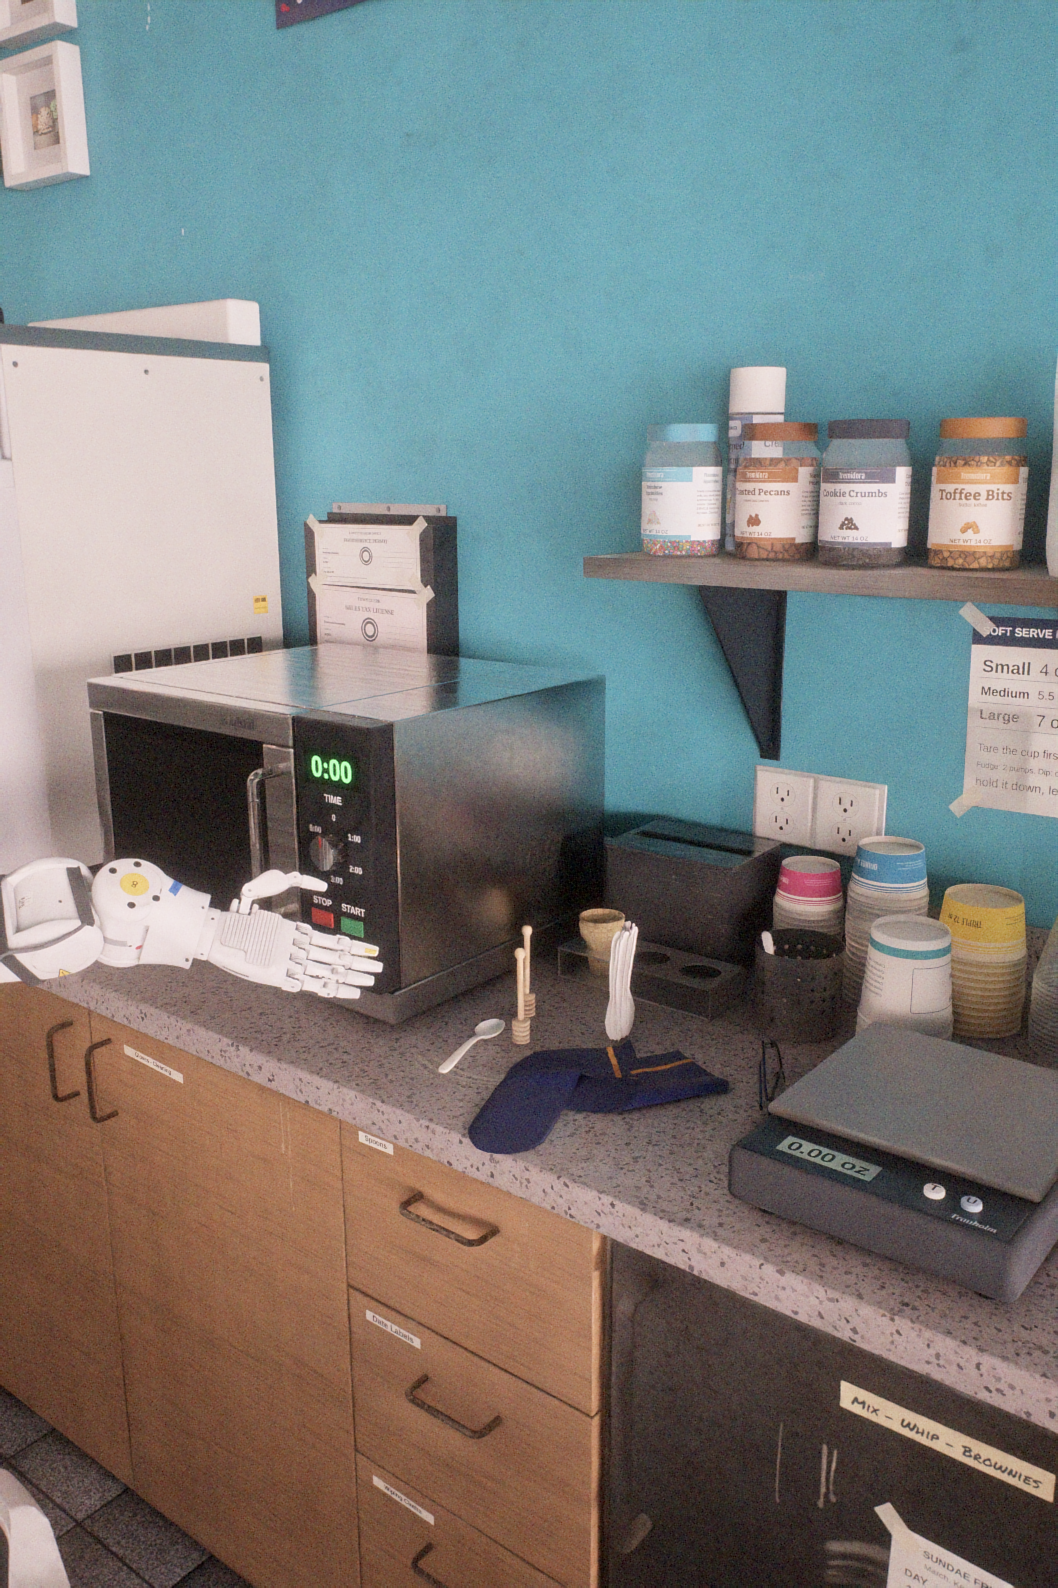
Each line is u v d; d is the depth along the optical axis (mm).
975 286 1415
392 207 1902
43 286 2471
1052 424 1394
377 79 1873
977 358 1429
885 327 1485
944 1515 1017
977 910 1421
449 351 1888
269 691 1562
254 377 2067
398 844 1414
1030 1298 997
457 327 1871
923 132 1417
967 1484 998
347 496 2076
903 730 1568
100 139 2282
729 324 1605
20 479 1783
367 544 1991
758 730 1646
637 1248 1126
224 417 2033
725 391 1626
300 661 1797
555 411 1793
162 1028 1527
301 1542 1604
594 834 1712
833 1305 1008
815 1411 1076
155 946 1309
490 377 1851
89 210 2340
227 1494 1693
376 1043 1438
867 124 1453
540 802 1607
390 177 1893
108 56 2226
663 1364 1172
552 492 1823
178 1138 1597
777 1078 1281
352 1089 1333
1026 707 1469
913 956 1324
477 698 1511
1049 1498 957
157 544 1972
